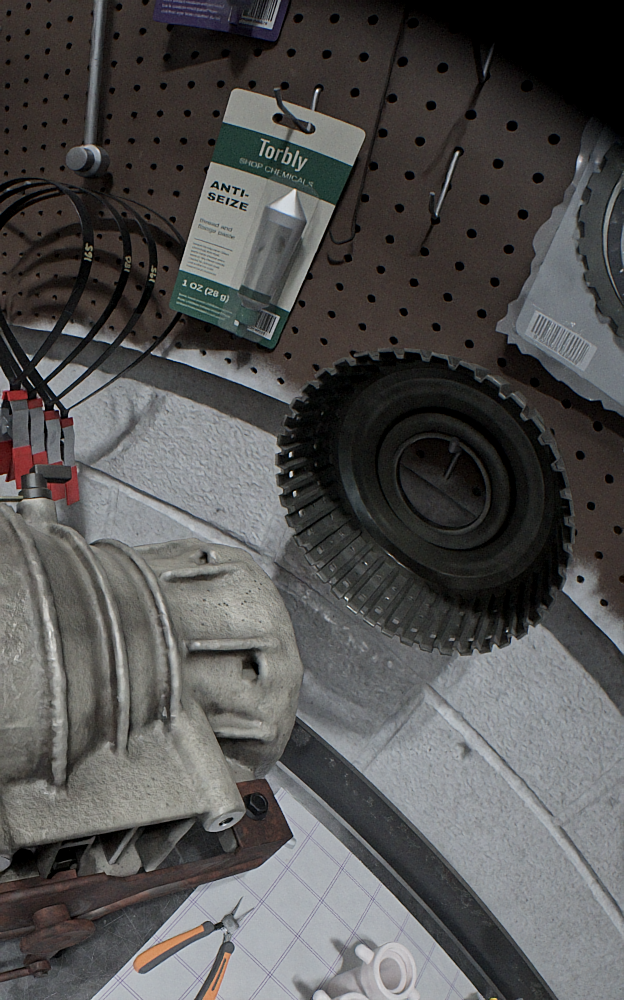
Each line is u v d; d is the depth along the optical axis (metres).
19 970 0.380
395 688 0.419
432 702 0.392
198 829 0.563
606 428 0.104
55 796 0.302
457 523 0.261
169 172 0.155
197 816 0.317
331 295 0.180
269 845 0.356
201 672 0.339
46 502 0.339
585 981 0.343
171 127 0.118
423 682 0.390
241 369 0.283
